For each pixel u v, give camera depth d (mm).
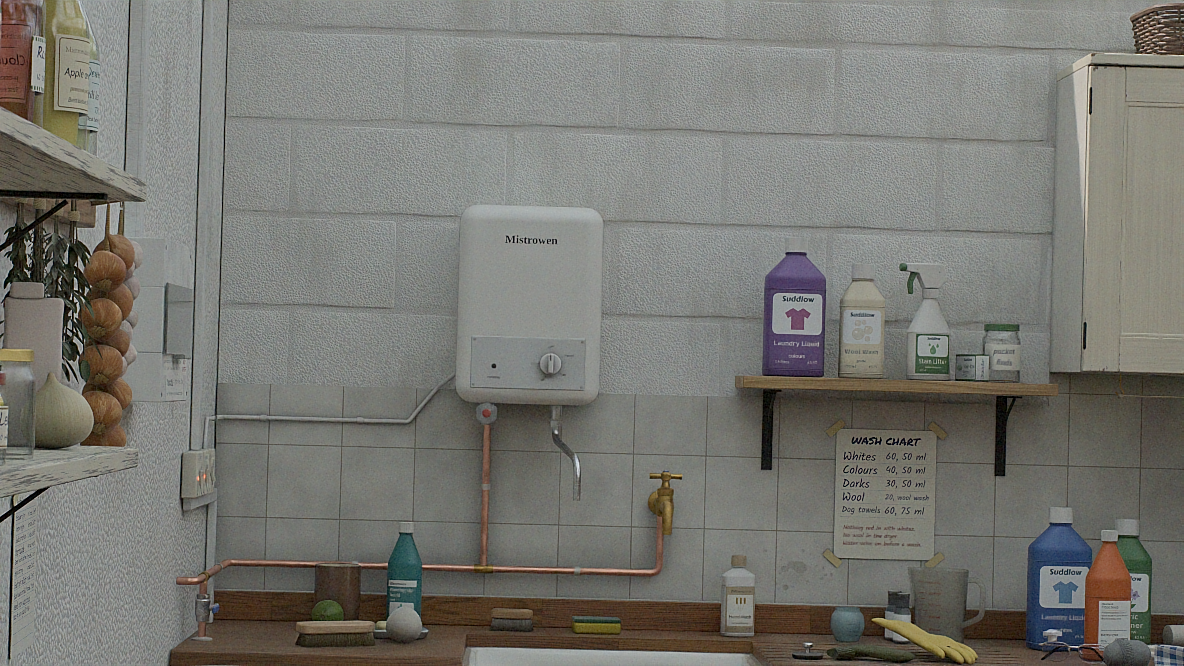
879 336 5260
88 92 2740
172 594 4763
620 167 5387
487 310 5147
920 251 5402
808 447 5376
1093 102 5094
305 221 5367
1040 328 5409
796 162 5398
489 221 5150
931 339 5271
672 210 5389
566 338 5149
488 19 5386
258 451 5344
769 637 5267
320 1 5376
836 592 5372
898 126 5405
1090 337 5085
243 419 5344
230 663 4729
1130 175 5099
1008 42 5415
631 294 5384
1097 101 5094
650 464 5366
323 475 5347
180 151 4700
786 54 5401
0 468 2133
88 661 3841
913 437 5379
